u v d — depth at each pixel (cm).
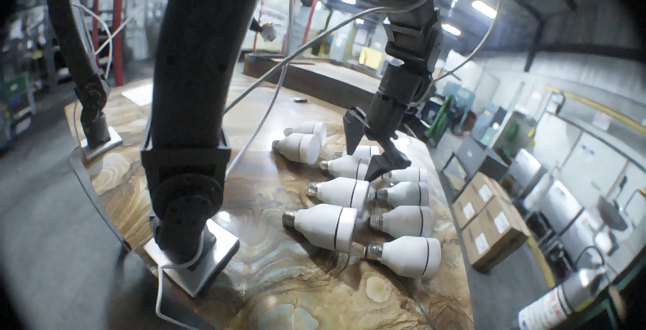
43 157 50.1
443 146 353.8
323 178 37.8
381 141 29.4
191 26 6.6
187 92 8.4
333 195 28.0
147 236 16.7
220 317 13.4
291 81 90.7
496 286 92.0
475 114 466.5
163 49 6.4
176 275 14.3
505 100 379.6
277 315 15.6
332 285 20.2
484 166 153.5
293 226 24.6
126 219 16.7
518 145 281.9
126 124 31.6
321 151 46.3
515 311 69.6
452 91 446.1
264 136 44.8
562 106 158.5
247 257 20.3
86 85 15.7
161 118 8.1
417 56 21.8
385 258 22.4
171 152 9.3
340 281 20.9
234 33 8.2
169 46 6.4
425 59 20.4
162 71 6.9
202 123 10.1
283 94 77.2
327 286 20.0
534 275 100.1
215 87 9.4
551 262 117.4
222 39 8.0
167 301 50.9
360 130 36.0
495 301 80.2
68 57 10.3
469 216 137.5
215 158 11.7
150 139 10.1
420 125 30.2
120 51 90.8
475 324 66.9
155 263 14.7
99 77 17.4
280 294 17.7
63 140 75.3
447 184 213.6
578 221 85.6
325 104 80.5
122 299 39.4
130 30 271.8
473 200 141.2
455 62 453.6
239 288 16.8
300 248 23.7
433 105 295.3
